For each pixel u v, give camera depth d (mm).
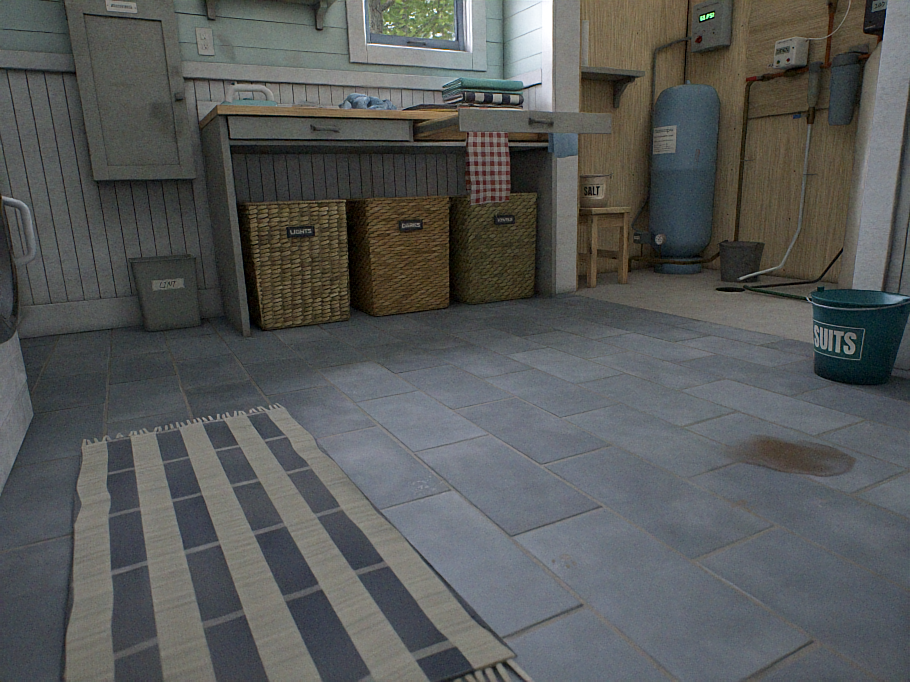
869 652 769
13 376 1493
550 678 746
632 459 1332
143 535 1075
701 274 3991
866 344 1718
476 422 1574
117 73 2550
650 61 4046
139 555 1014
